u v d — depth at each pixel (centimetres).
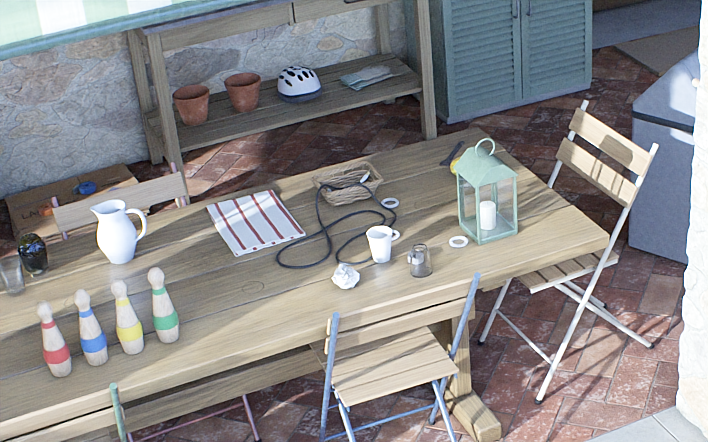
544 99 611.2
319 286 334.7
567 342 400.0
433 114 570.5
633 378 417.4
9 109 526.2
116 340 316.1
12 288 339.6
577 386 414.9
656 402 405.9
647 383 414.8
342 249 350.8
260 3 497.4
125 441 310.4
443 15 556.8
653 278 469.7
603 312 410.3
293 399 414.1
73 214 365.7
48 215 520.5
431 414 395.2
